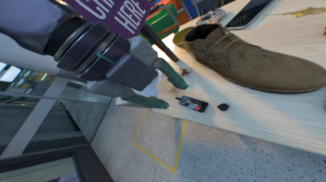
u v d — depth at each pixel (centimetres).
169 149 116.8
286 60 16.3
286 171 64.3
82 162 173.6
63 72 128.9
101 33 6.5
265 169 69.6
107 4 18.3
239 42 19.2
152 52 9.6
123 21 21.0
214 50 20.7
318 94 15.9
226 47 19.4
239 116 20.7
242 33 28.1
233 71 20.7
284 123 16.7
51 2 5.3
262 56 17.8
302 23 20.9
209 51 21.4
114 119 219.7
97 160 185.9
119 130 191.4
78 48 6.0
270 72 16.9
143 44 8.7
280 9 24.7
